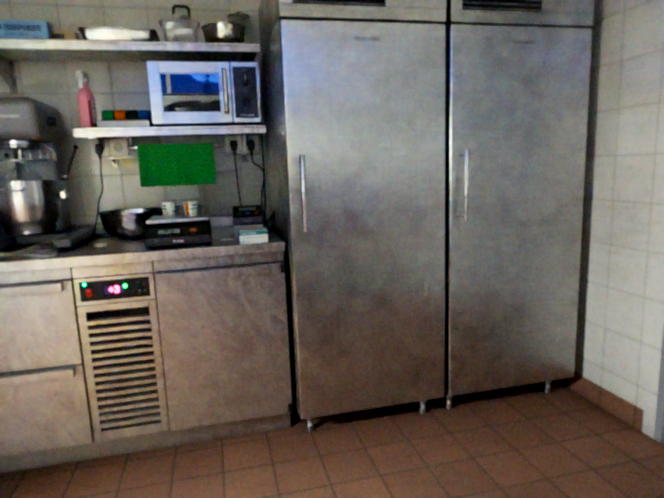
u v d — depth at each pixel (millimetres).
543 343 2339
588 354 2418
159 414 2062
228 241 2097
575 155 2214
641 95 2010
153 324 1988
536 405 2406
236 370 2089
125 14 2372
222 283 2015
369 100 1954
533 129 2144
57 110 2231
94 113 2132
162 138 2502
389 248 2076
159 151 2165
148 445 2146
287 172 1934
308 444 2145
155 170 2171
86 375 1959
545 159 2182
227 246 1975
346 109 1938
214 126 2174
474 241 2165
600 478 1843
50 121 2056
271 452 2095
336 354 2098
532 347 2328
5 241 2068
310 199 1963
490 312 2243
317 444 2142
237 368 2088
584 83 2166
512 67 2074
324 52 1883
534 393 2529
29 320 1866
